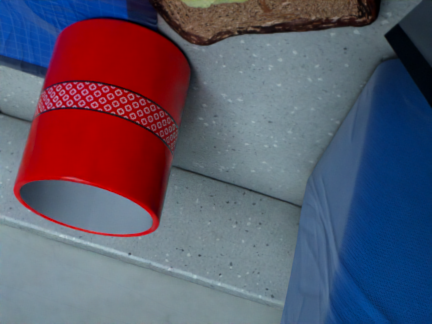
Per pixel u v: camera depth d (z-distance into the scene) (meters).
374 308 0.269
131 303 0.500
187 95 0.406
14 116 0.500
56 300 0.493
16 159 0.491
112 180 0.322
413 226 0.279
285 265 0.500
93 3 0.338
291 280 0.424
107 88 0.330
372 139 0.296
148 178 0.336
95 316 0.494
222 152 0.466
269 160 0.457
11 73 0.436
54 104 0.334
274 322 0.511
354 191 0.294
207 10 0.297
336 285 0.279
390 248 0.276
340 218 0.308
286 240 0.505
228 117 0.418
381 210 0.280
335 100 0.367
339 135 0.372
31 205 0.370
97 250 0.492
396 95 0.298
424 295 0.272
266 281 0.496
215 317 0.506
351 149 0.327
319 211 0.378
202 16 0.303
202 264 0.492
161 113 0.344
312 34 0.318
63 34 0.352
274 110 0.395
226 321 0.506
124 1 0.329
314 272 0.341
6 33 0.385
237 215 0.504
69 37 0.346
